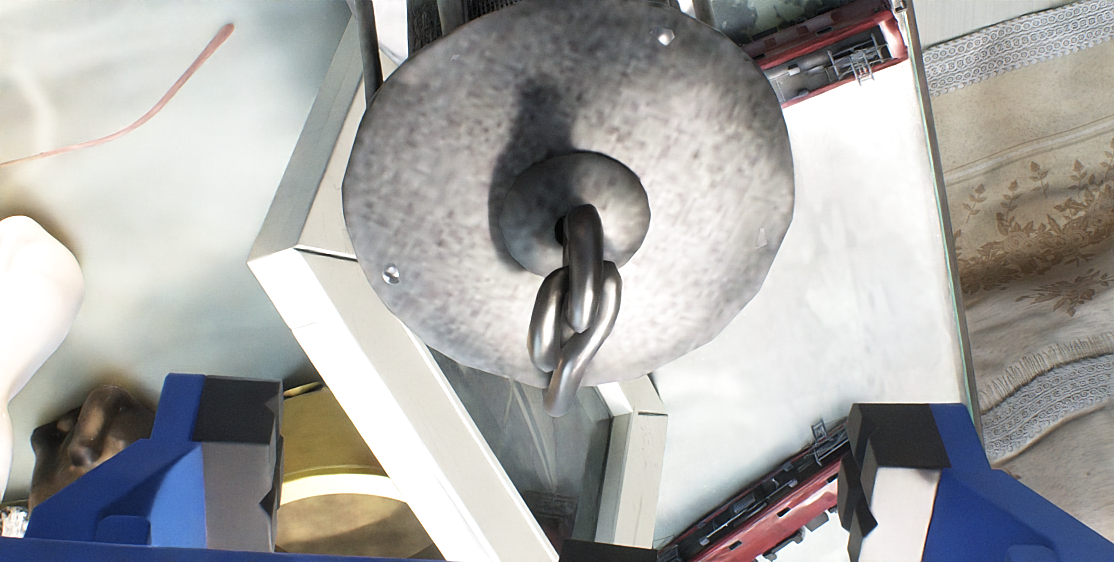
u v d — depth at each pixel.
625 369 0.322
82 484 0.206
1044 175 1.539
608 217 0.297
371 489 0.579
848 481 0.239
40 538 0.196
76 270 0.594
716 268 0.311
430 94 0.290
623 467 0.599
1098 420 1.349
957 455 0.226
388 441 0.474
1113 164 1.536
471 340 0.316
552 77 0.289
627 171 0.296
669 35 0.289
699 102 0.294
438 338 0.317
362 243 0.307
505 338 0.315
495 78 0.288
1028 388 1.405
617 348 0.319
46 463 0.618
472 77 0.288
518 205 0.296
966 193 1.543
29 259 0.578
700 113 0.295
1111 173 1.541
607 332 0.301
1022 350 1.434
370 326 0.463
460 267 0.306
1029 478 1.347
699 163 0.299
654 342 0.319
